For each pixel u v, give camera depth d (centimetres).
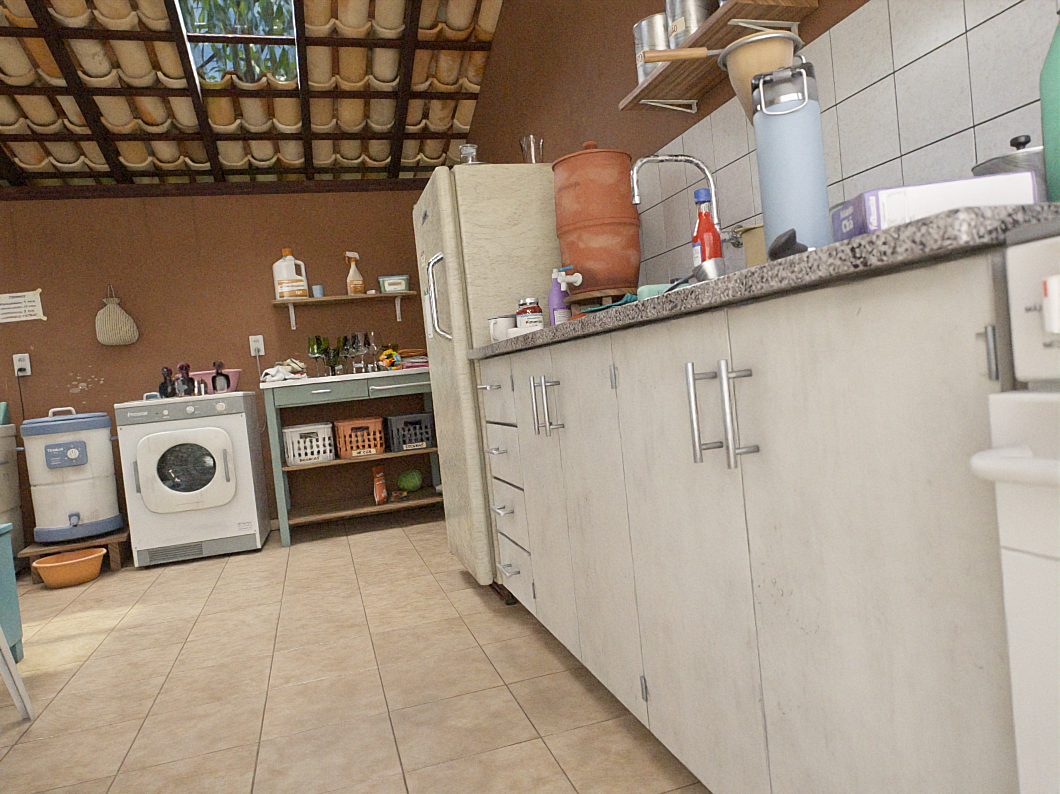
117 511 386.2
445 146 470.6
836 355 75.3
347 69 379.7
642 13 220.9
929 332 63.7
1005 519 52.8
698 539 107.8
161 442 359.7
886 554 71.6
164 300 417.5
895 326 67.3
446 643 217.7
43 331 400.0
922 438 65.8
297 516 396.5
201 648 235.9
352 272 434.4
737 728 103.0
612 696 171.6
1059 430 48.2
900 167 133.3
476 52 386.1
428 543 356.5
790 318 81.8
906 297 65.7
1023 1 108.2
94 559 350.2
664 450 115.3
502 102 370.1
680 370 107.4
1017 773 60.1
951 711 66.0
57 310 401.9
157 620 272.8
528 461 191.7
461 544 266.8
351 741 162.8
